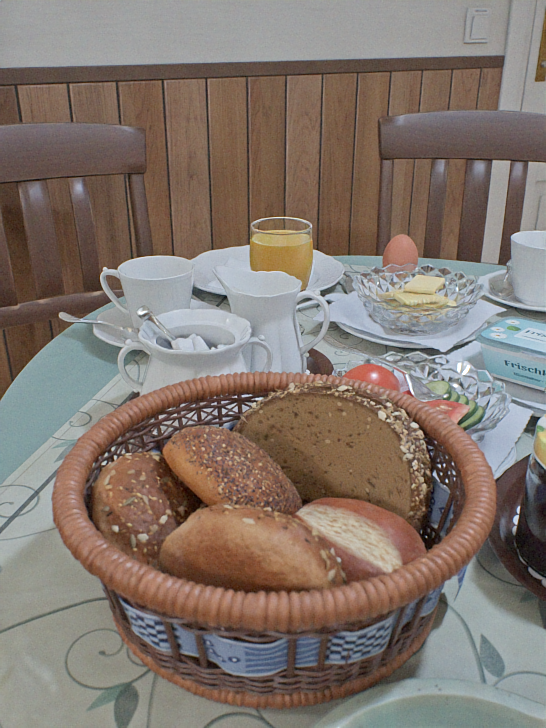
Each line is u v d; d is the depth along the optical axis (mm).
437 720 334
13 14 1303
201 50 1494
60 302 1265
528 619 412
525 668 381
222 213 1657
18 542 472
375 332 747
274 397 475
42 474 542
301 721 352
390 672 372
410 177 1884
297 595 305
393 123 1368
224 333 609
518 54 1891
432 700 335
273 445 483
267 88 1592
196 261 960
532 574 439
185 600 305
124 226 1554
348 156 1765
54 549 466
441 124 1370
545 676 376
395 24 1694
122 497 388
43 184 1204
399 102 1777
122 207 1536
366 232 1884
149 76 1456
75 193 1226
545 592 412
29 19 1319
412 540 392
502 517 481
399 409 453
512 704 330
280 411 476
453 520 412
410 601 317
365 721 326
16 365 1557
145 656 378
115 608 385
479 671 379
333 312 780
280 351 638
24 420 618
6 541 473
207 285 881
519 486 515
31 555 460
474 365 676
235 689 351
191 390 480
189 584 310
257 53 1556
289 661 335
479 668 381
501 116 1356
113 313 793
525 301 854
